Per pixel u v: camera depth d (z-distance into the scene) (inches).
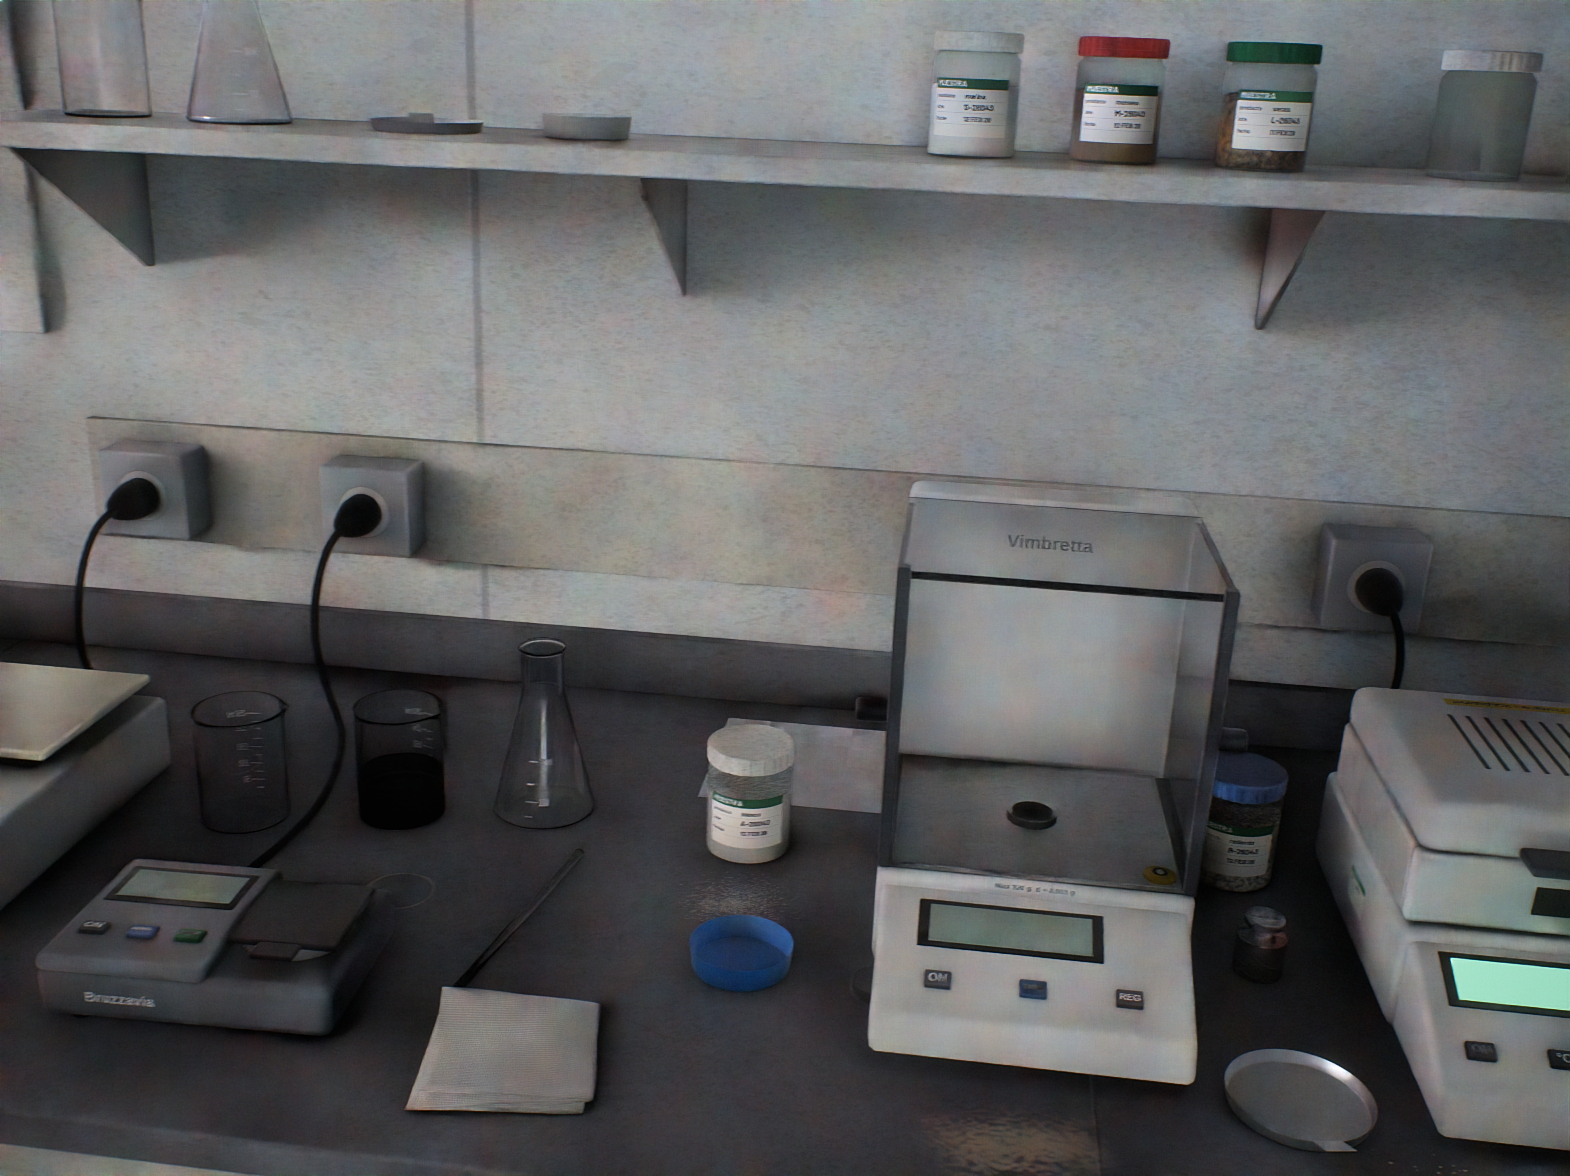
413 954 41.72
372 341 56.89
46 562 61.62
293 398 58.02
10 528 61.33
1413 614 52.71
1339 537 52.27
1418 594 52.47
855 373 54.97
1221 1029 39.83
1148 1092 37.25
